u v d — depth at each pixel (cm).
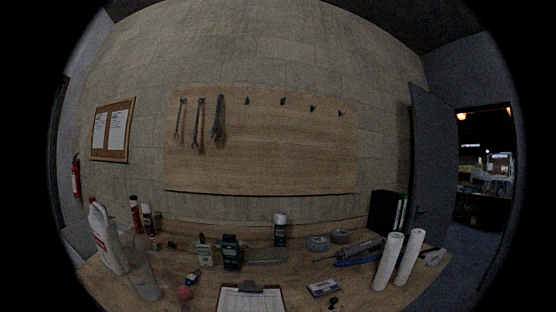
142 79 67.2
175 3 64.1
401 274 38.4
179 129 75.9
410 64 129.3
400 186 119.2
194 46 76.3
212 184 81.4
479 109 68.4
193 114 77.7
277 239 78.9
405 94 122.1
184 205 79.0
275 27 89.6
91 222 19.2
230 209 86.0
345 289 44.3
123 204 65.3
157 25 63.5
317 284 47.9
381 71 113.4
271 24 88.7
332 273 56.1
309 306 37.1
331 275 54.7
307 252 75.9
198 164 79.3
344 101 102.5
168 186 74.5
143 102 69.3
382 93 112.6
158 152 74.3
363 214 108.4
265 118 87.8
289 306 37.3
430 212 95.8
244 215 88.0
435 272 34.4
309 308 36.0
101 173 57.9
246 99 84.7
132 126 67.7
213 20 77.7
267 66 89.4
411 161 123.3
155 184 73.9
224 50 82.1
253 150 86.6
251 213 88.9
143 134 70.7
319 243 77.7
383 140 112.1
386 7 81.2
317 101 95.2
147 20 57.9
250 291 42.9
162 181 75.3
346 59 103.6
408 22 87.5
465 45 49.4
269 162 88.8
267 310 34.4
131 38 55.8
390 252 39.3
